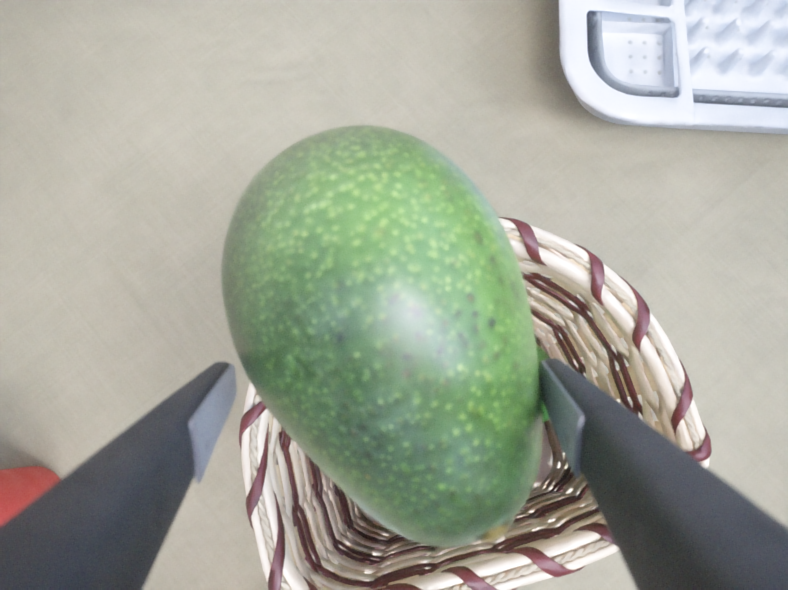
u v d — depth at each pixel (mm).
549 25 586
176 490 113
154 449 108
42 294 544
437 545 143
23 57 586
